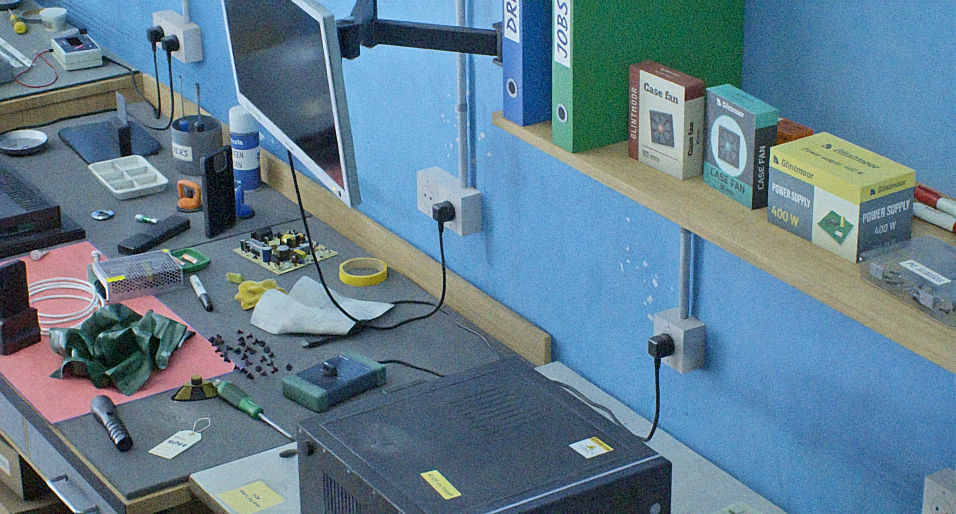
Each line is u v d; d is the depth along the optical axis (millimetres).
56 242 4294
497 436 3181
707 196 2872
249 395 3721
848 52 2968
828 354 3159
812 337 3181
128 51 5112
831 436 3198
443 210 3887
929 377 2984
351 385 3692
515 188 3786
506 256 3866
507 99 3124
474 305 3951
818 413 3212
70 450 3586
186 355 3856
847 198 2657
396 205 4170
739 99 2822
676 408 3524
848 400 3145
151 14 4947
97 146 4732
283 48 3399
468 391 3307
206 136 4575
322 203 4376
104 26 5201
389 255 4185
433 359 3830
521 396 3290
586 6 2938
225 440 3582
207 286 4114
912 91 2878
